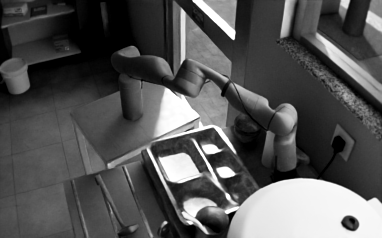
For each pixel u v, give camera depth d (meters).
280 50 1.382
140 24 3.336
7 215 2.277
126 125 1.653
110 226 1.288
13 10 3.208
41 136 2.850
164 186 1.309
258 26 1.486
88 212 1.330
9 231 2.186
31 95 3.246
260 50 1.520
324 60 1.237
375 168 1.039
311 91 1.263
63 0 3.490
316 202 0.883
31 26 3.669
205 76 1.183
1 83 3.188
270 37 1.424
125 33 4.031
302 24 1.299
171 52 2.700
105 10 3.587
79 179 1.447
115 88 3.322
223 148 1.454
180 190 1.304
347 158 1.144
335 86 1.136
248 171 1.364
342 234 0.804
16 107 3.118
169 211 1.280
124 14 3.903
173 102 1.775
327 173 1.278
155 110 1.731
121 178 1.457
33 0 3.513
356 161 1.117
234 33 1.720
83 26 3.930
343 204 0.879
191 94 1.171
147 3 2.954
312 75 1.206
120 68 1.473
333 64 1.198
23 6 3.216
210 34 1.980
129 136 1.600
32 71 3.537
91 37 4.028
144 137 1.597
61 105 3.140
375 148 1.023
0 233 2.168
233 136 1.563
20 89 3.240
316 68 1.210
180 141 1.501
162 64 1.300
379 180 1.031
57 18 3.735
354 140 1.100
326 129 1.231
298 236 0.805
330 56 1.216
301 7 1.277
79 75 3.477
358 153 1.100
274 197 0.905
